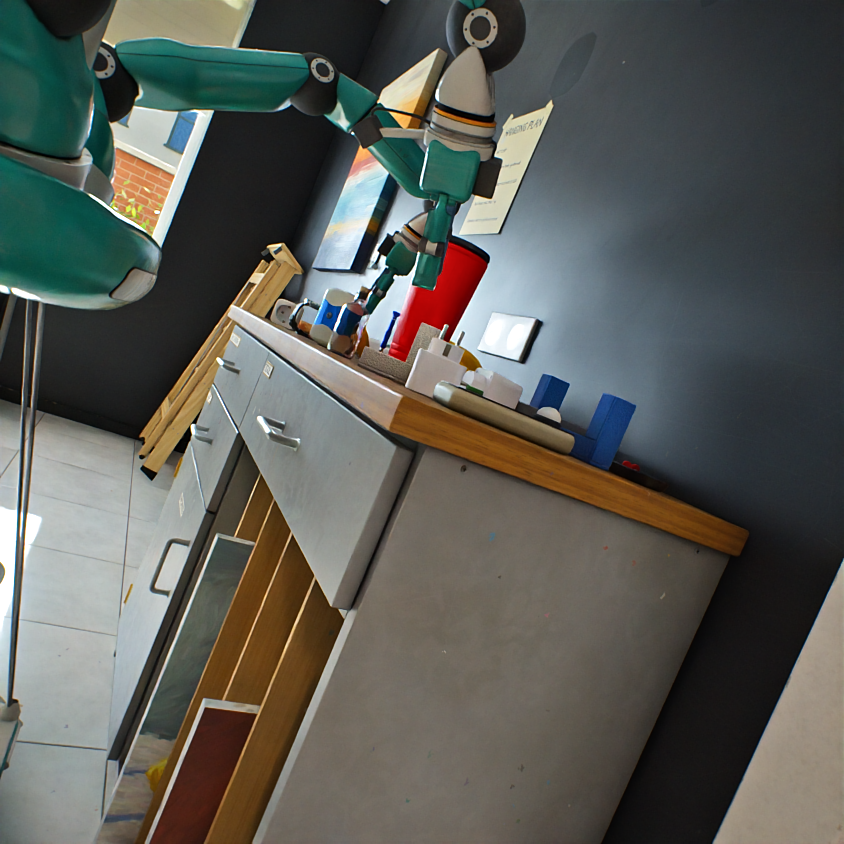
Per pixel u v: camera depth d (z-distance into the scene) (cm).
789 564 64.9
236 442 111.5
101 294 68.4
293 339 88.3
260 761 68.9
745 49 95.6
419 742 59.2
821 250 73.6
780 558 65.9
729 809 60.3
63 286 63.5
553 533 59.9
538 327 118.7
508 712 62.5
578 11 147.9
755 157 86.8
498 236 145.0
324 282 269.6
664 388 87.1
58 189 58.9
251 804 69.6
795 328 73.1
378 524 54.1
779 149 83.7
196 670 95.9
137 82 92.8
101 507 247.2
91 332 338.7
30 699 135.0
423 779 60.3
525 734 63.9
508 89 168.2
